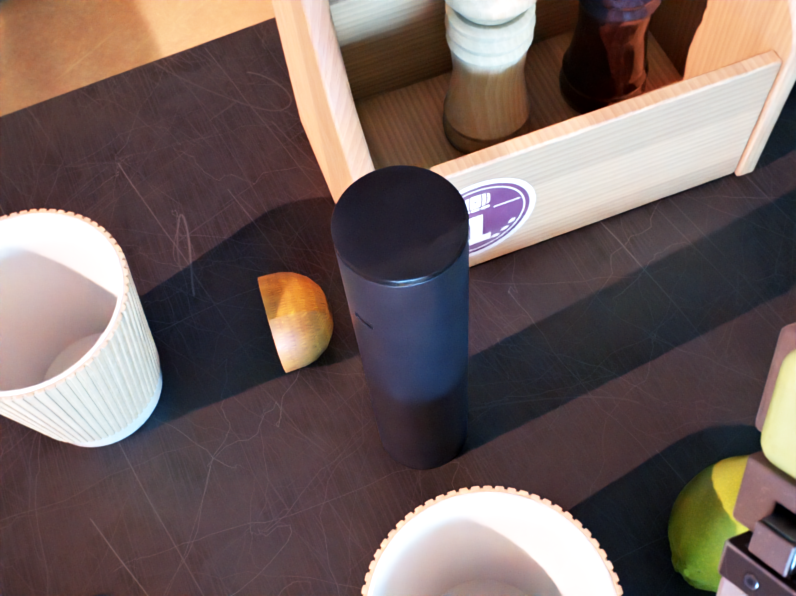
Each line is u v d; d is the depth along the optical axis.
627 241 0.559
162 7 1.100
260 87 0.636
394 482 0.499
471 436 0.508
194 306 0.559
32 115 0.638
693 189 0.573
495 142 0.563
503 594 0.465
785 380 0.228
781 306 0.532
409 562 0.402
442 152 0.582
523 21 0.488
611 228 0.564
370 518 0.491
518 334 0.535
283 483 0.503
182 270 0.571
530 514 0.387
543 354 0.528
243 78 0.640
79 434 0.488
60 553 0.494
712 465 0.448
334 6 0.529
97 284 0.507
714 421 0.503
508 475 0.497
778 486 0.235
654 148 0.515
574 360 0.525
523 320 0.539
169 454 0.516
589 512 0.485
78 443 0.513
